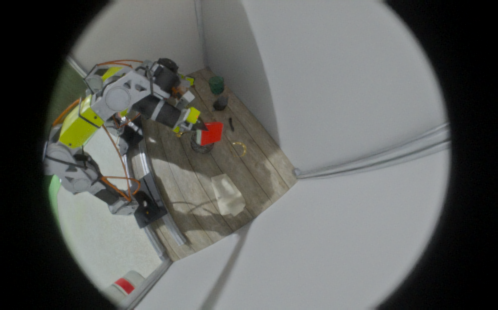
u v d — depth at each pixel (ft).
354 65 0.305
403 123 0.194
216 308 0.170
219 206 1.207
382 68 0.180
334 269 0.173
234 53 1.103
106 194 0.359
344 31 0.214
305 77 0.644
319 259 0.261
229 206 1.133
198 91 1.806
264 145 1.569
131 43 0.606
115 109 0.270
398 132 0.237
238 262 0.525
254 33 0.670
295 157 1.367
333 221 0.406
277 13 0.384
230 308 0.167
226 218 1.169
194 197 1.203
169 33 0.923
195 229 1.058
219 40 1.118
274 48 0.663
